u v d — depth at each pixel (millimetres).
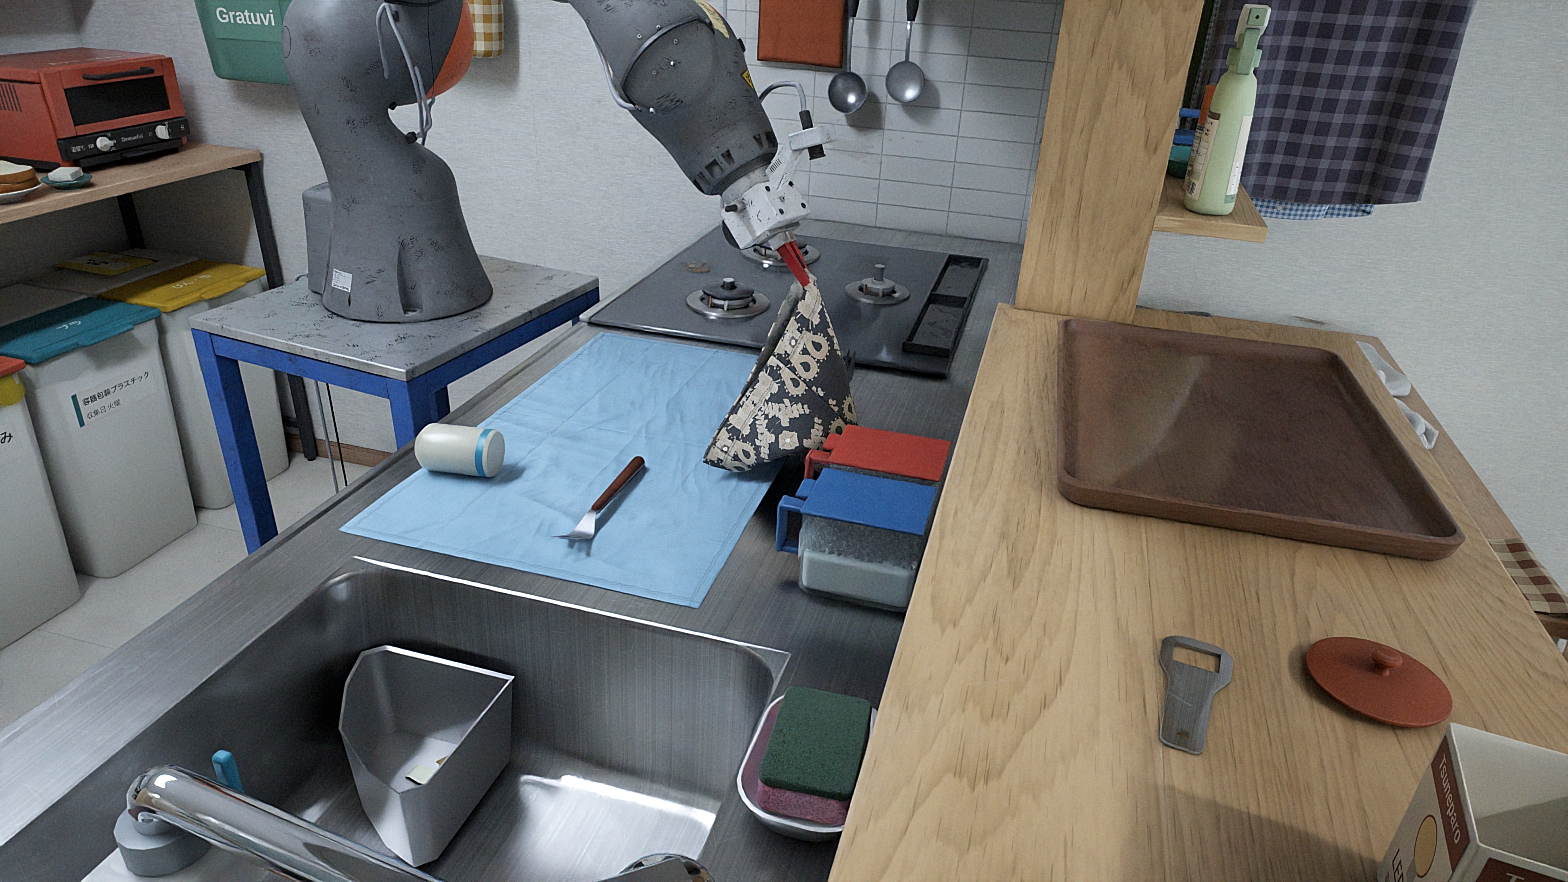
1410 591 653
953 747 506
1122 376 943
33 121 2022
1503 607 642
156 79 2260
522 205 2278
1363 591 650
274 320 1369
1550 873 343
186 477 2399
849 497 884
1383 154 1452
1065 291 1100
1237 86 1075
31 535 2034
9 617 2023
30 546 2037
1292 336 1088
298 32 1228
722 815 672
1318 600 639
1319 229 1843
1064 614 612
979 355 1451
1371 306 1877
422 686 940
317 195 1418
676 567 930
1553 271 1769
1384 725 536
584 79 2104
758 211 972
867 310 1573
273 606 850
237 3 2121
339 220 1365
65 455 2085
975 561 660
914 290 1675
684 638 848
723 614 870
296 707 866
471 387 2553
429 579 903
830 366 1028
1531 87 1658
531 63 2121
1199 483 758
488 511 1001
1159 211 1135
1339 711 545
